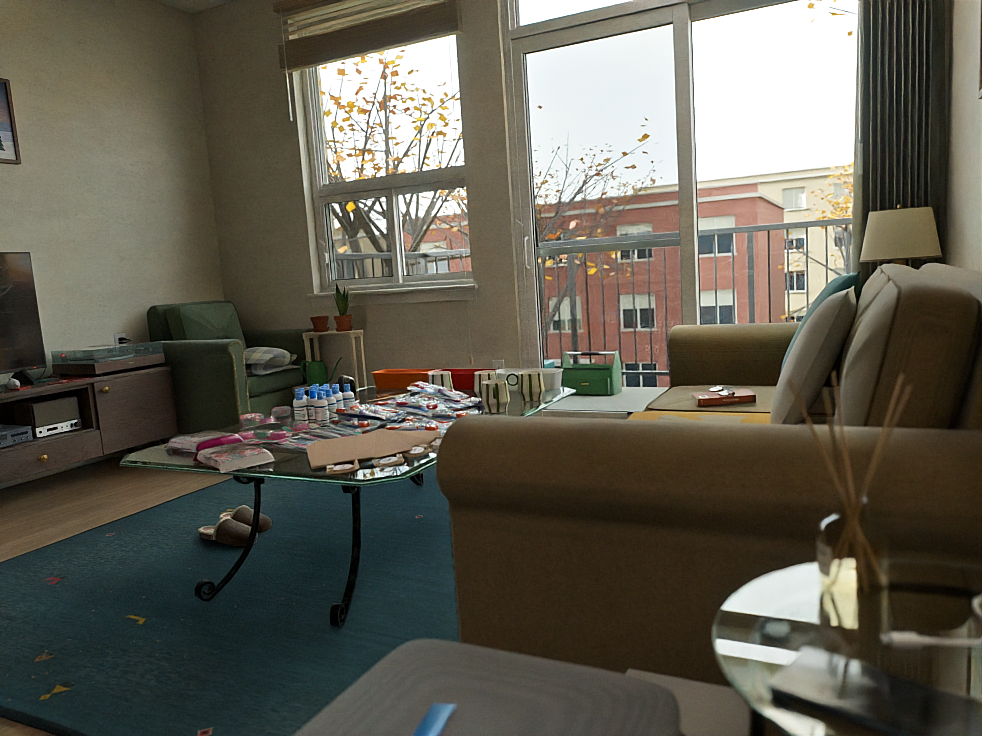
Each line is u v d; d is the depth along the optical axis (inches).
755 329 105.60
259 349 162.98
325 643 71.04
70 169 152.36
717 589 43.55
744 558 42.57
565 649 48.64
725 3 131.05
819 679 22.14
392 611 76.92
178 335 163.80
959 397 43.62
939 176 116.05
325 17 162.95
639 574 45.57
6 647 74.40
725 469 41.20
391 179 165.72
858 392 47.05
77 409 139.69
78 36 153.97
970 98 93.12
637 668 46.56
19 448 127.42
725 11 131.24
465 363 160.82
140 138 167.22
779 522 40.46
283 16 168.51
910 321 43.05
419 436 79.56
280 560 93.24
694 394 94.40
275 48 170.78
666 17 133.84
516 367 155.54
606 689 32.35
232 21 175.11
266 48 171.91
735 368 106.73
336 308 173.97
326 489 123.85
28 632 77.58
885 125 116.42
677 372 110.51
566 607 48.15
